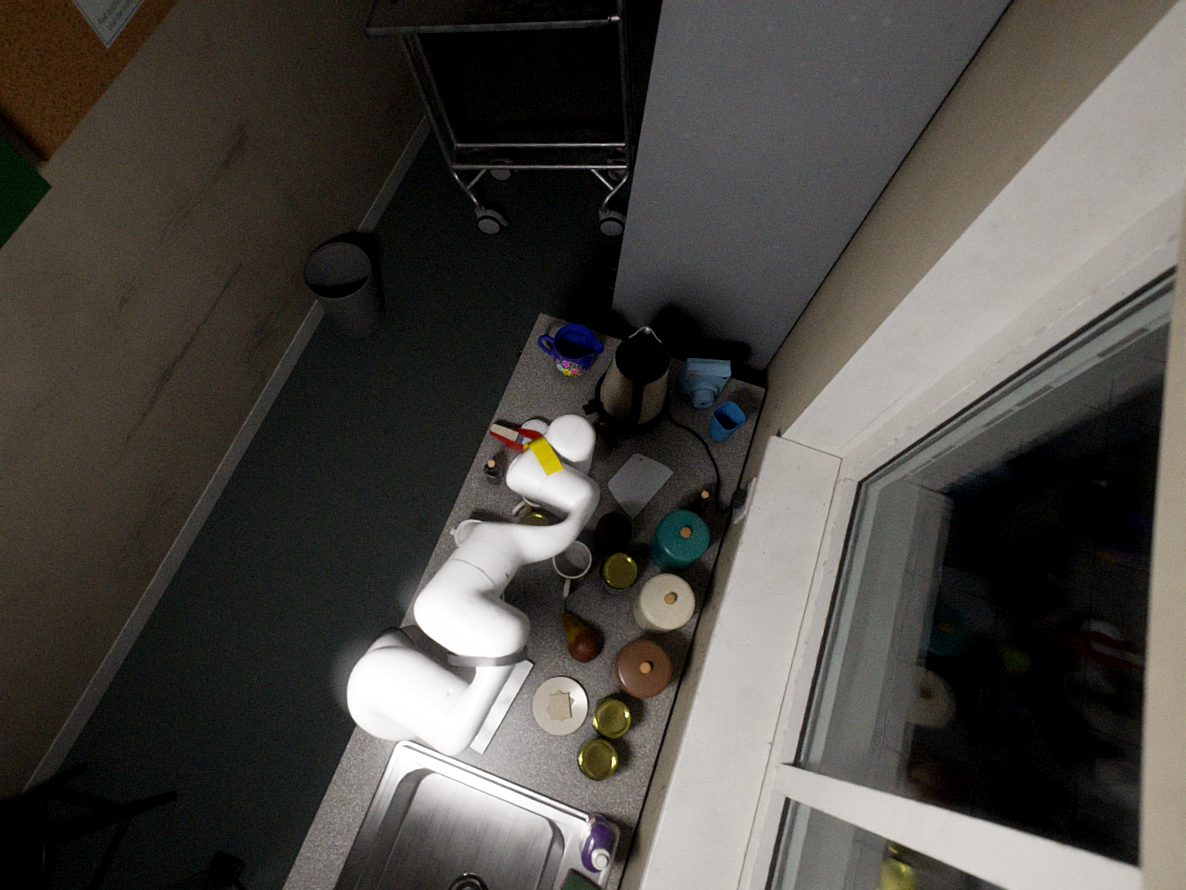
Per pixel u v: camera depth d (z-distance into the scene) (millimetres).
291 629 2293
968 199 761
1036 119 662
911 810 683
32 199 1277
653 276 1587
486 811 1468
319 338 2675
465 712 791
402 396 2599
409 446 2530
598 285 2792
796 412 1254
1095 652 2339
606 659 1420
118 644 2190
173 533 2274
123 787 2120
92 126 1504
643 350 1400
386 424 2557
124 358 1808
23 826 1688
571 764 1349
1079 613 2382
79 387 1703
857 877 2088
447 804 1471
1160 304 671
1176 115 570
